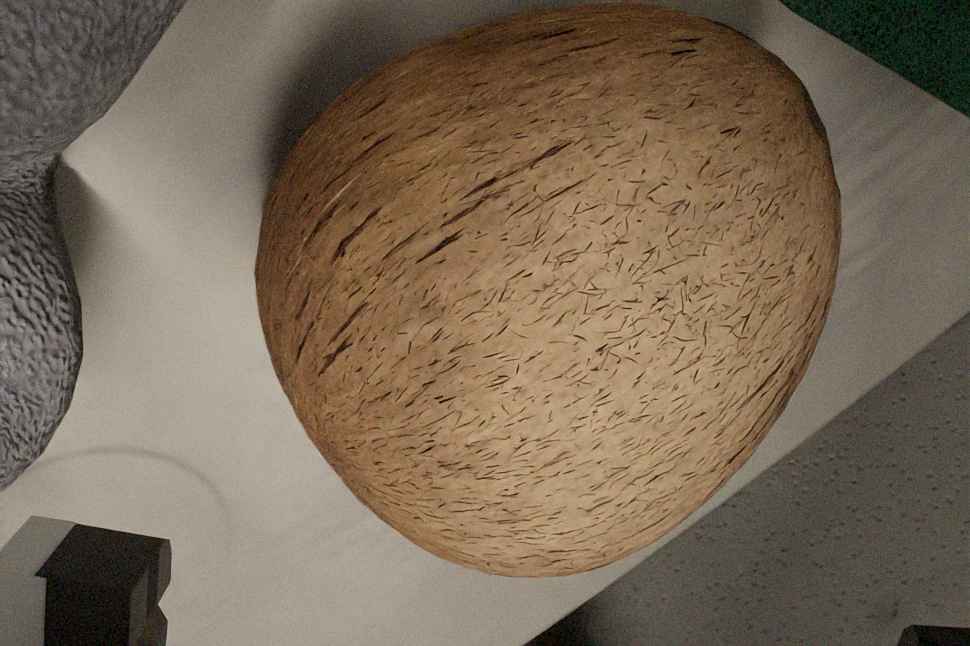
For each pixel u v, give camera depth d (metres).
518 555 0.270
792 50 0.356
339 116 0.286
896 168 0.385
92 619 0.139
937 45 0.320
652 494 0.260
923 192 0.392
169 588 0.402
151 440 0.373
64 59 0.245
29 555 0.144
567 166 0.253
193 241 0.345
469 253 0.252
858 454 0.559
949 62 0.324
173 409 0.369
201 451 0.379
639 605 0.580
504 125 0.260
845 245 0.395
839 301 0.406
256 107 0.330
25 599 0.138
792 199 0.262
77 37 0.245
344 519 0.403
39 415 0.295
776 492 0.573
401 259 0.257
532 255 0.249
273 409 0.377
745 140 0.261
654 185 0.252
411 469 0.264
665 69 0.266
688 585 0.572
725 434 0.261
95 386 0.360
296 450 0.386
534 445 0.252
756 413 0.265
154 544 0.150
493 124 0.261
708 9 0.344
